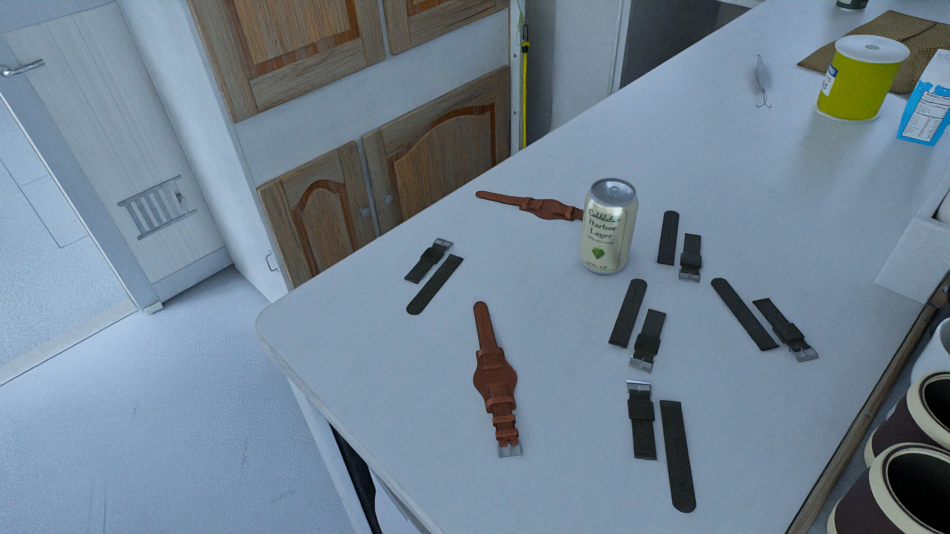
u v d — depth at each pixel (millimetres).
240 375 1825
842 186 887
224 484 1558
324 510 1489
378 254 836
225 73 1315
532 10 2124
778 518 532
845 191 878
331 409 648
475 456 595
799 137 994
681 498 549
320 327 739
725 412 615
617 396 638
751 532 524
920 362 575
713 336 691
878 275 730
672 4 2008
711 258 789
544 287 767
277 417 1703
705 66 1213
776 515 534
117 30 1590
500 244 836
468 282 783
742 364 659
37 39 1476
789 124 1027
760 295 734
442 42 1757
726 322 705
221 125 1419
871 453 551
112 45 1599
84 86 1597
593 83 2065
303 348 715
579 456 588
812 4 1425
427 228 873
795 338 674
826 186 890
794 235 813
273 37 1359
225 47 1288
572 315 728
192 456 1626
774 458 574
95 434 1698
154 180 1854
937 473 470
